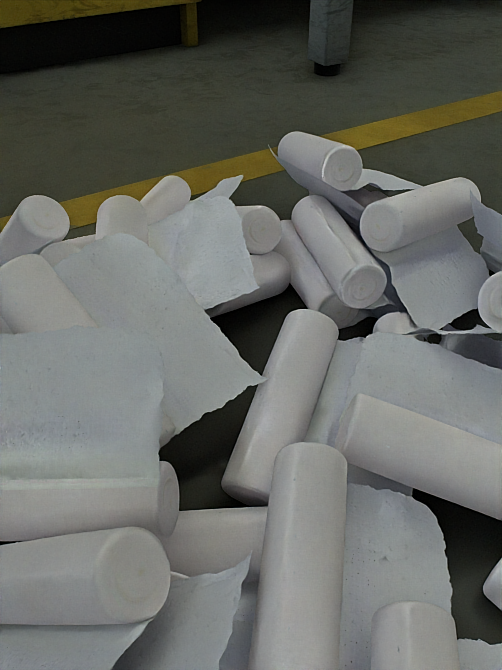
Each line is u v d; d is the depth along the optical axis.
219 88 0.783
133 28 0.893
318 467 0.242
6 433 0.249
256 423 0.292
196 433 0.337
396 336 0.317
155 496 0.228
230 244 0.347
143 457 0.233
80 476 0.238
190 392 0.294
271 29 1.020
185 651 0.200
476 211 0.404
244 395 0.360
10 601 0.216
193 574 0.253
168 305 0.307
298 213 0.425
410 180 0.581
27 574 0.211
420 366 0.310
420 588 0.253
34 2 0.769
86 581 0.188
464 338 0.400
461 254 0.424
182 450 0.328
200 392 0.295
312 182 0.428
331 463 0.245
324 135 0.663
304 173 0.420
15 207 0.535
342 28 0.790
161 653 0.205
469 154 0.629
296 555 0.219
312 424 0.316
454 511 0.299
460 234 0.435
